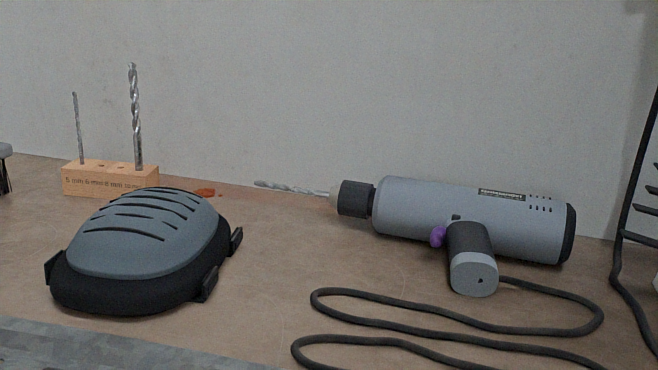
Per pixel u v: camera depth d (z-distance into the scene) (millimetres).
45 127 856
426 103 699
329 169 760
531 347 487
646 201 674
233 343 480
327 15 696
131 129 820
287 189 709
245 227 680
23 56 825
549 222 600
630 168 667
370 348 482
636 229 687
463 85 682
